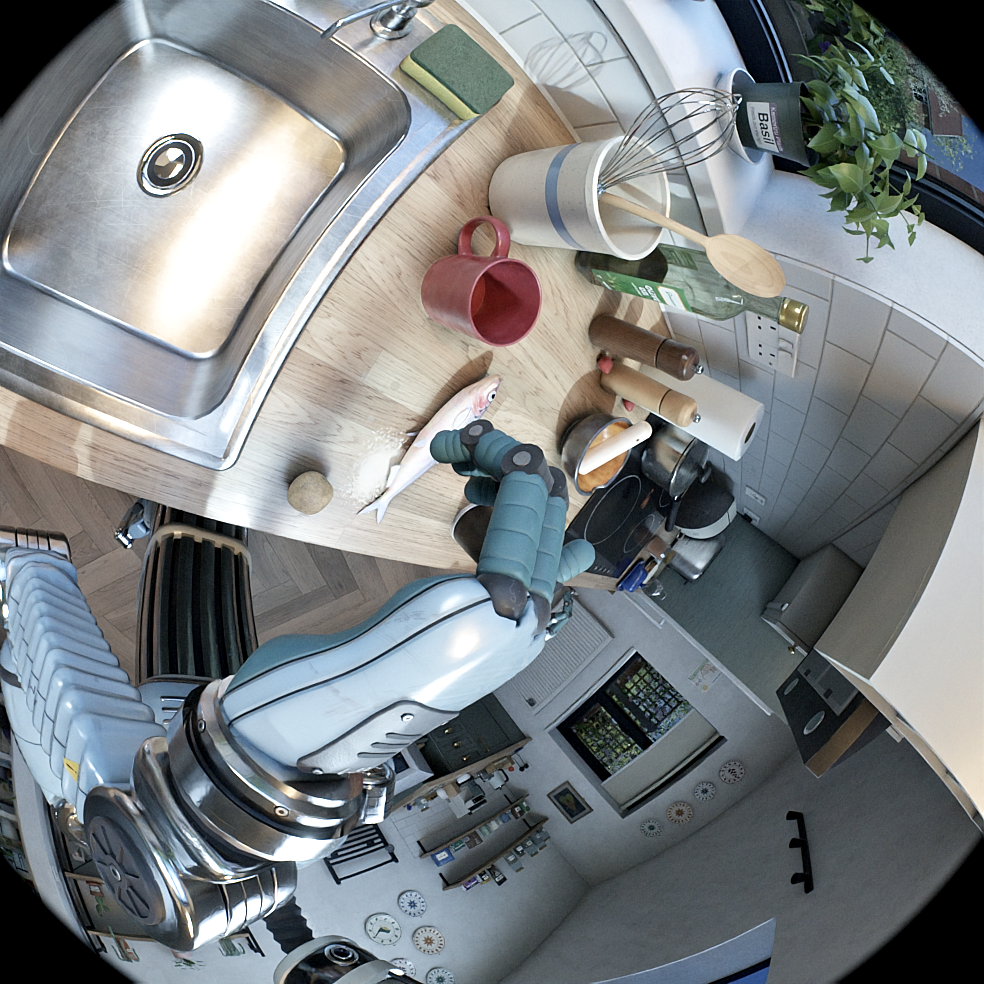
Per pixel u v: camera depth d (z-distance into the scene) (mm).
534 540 90
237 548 643
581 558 134
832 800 770
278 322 270
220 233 291
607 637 2797
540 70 212
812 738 375
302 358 304
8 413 121
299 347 296
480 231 326
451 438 120
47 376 144
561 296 433
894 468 340
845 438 419
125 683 103
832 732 327
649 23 100
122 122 109
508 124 259
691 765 2164
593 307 474
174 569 502
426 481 480
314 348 305
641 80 170
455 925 1267
